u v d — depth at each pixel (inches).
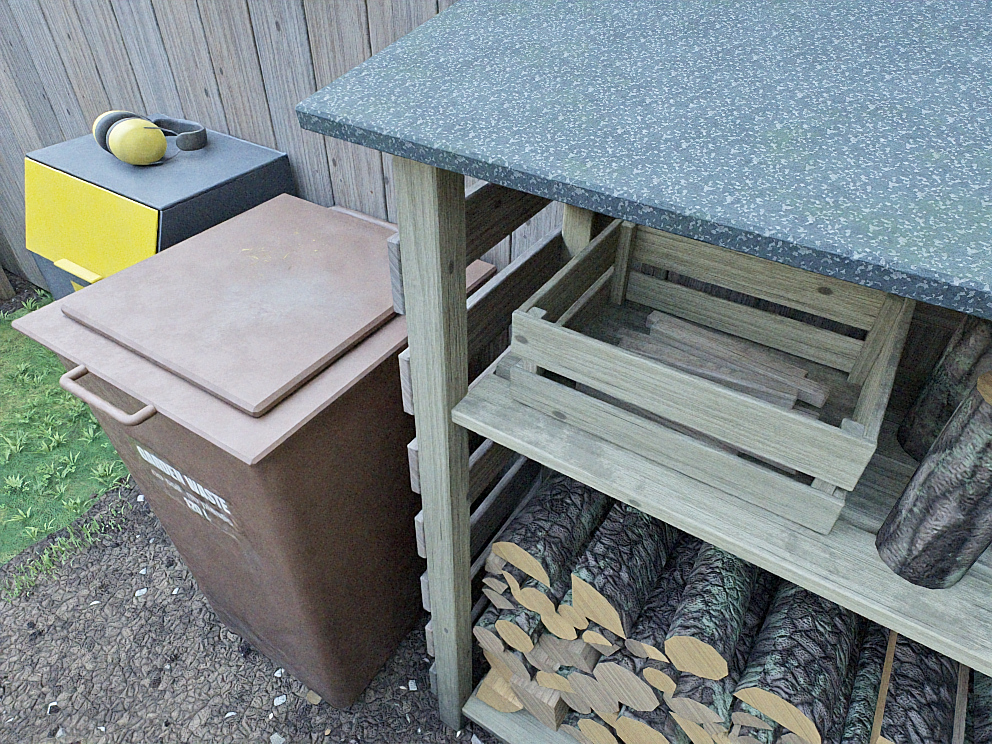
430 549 38.65
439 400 30.25
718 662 33.70
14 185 84.71
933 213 15.81
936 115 18.64
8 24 65.24
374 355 35.41
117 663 57.05
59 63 64.09
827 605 36.25
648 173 17.95
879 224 15.70
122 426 39.84
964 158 17.17
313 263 41.17
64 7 58.87
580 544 41.31
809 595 36.76
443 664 46.96
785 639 34.89
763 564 25.19
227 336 35.32
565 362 27.90
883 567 24.60
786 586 38.33
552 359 28.22
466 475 35.31
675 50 22.80
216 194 47.77
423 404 31.12
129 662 57.12
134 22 54.78
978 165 16.92
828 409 30.71
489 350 52.59
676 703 37.80
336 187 52.14
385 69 23.69
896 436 29.80
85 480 72.44
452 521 35.94
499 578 41.54
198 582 53.63
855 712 34.44
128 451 42.36
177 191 46.43
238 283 39.32
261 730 52.96
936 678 32.74
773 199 16.70
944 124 18.31
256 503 34.55
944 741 31.09
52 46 63.17
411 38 25.35
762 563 25.19
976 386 20.40
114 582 62.95
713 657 33.68
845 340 31.93
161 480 41.96
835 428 22.84
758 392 29.79
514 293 36.92
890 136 18.15
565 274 30.45
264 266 40.83
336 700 51.28
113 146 47.44
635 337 33.64
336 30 43.94
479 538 46.44
